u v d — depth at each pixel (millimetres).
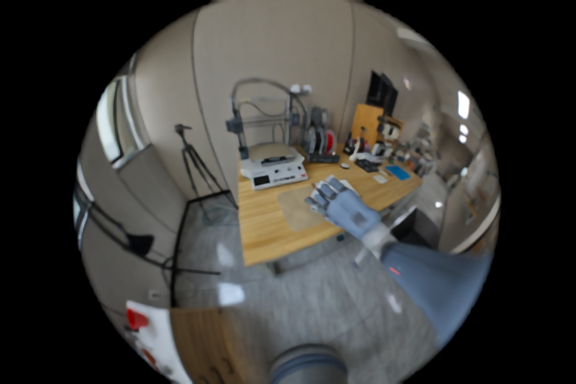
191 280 689
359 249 1022
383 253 219
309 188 535
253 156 572
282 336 519
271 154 587
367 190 549
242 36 225
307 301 721
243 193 511
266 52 372
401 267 115
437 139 2172
